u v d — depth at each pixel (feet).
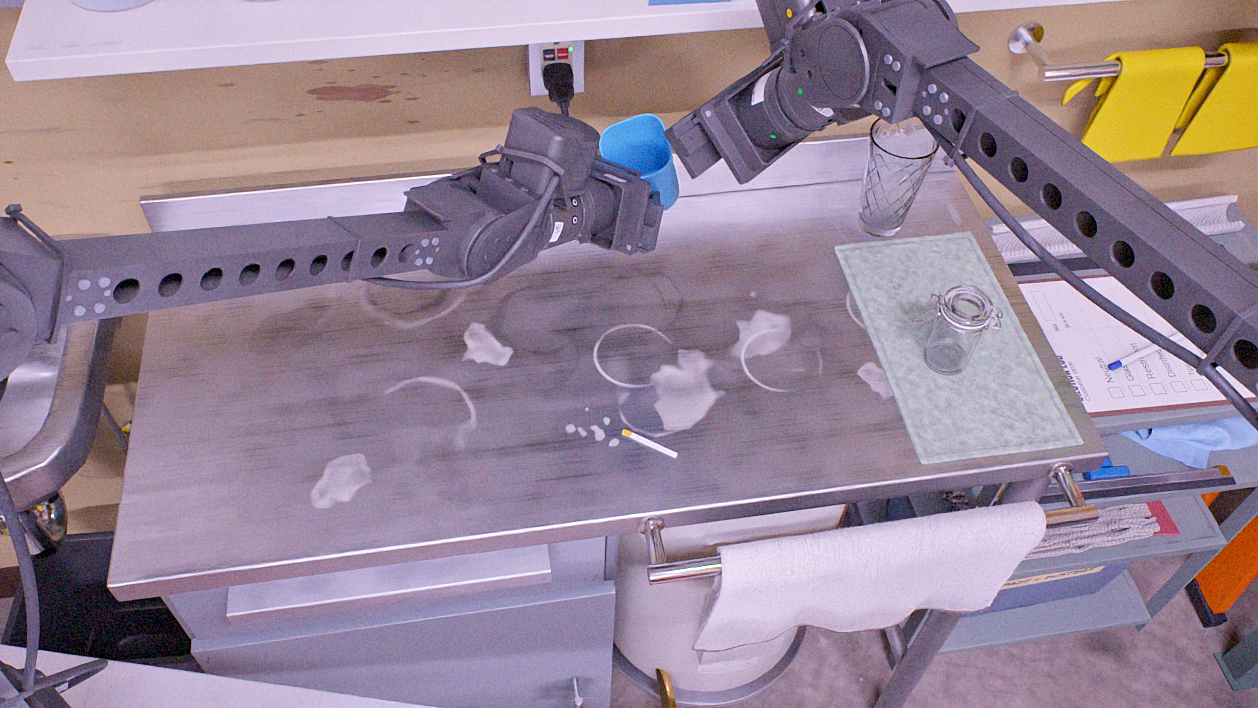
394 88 3.880
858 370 3.750
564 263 4.041
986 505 4.614
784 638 5.609
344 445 3.485
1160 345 1.780
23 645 5.067
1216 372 1.719
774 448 3.528
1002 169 2.019
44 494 3.571
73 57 2.643
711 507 3.385
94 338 3.834
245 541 3.251
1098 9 4.138
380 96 3.894
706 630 3.497
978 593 3.620
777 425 3.588
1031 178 1.958
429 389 3.641
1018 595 5.888
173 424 3.518
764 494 3.413
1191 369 4.378
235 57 2.717
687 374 3.716
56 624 5.384
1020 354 3.802
